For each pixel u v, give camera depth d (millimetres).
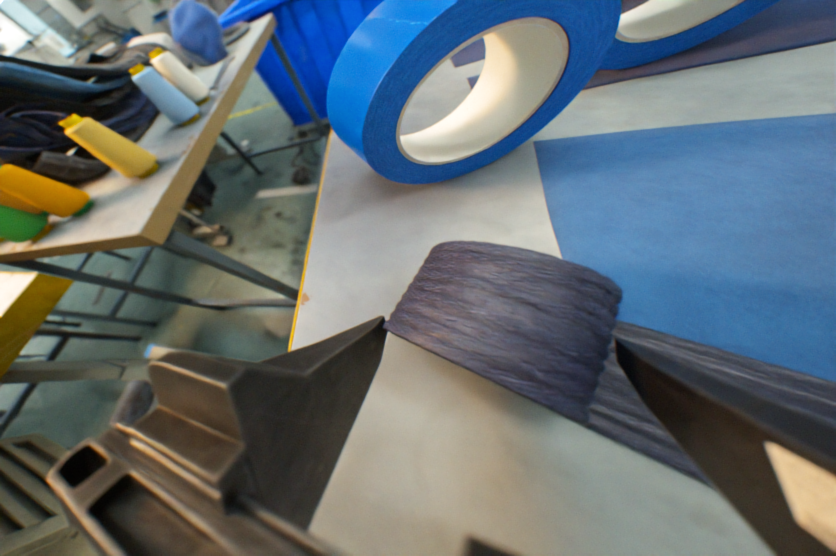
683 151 131
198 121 447
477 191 162
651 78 165
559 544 78
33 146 412
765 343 86
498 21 96
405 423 108
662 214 118
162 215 320
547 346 70
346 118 135
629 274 110
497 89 154
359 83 118
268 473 56
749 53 150
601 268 114
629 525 76
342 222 187
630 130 149
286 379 63
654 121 147
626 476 81
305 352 81
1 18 6551
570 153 153
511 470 90
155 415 64
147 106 572
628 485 80
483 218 150
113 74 496
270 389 59
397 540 90
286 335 886
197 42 633
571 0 96
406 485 97
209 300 884
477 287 83
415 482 97
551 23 102
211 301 878
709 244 106
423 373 116
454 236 149
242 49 667
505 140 154
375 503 97
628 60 169
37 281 299
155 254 1473
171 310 1159
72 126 306
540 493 85
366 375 92
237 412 51
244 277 484
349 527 96
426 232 158
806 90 128
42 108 423
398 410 111
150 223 303
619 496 79
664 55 167
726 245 104
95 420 962
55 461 462
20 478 397
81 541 332
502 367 69
